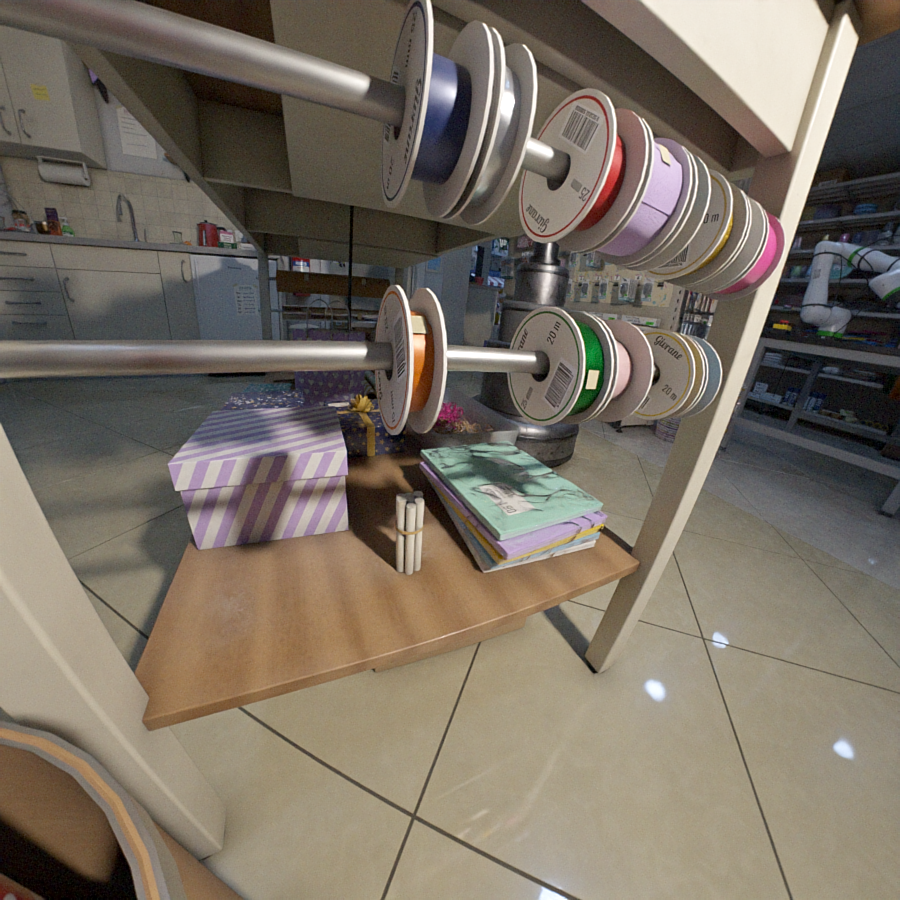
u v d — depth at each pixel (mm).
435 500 547
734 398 341
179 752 243
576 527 421
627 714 466
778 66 202
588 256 2130
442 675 511
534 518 410
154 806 216
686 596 716
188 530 749
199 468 334
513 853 314
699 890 288
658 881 295
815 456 1951
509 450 611
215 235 2148
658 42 170
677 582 760
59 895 129
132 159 1898
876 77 1566
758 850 316
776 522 1075
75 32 84
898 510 1270
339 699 454
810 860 307
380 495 543
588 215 181
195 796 253
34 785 94
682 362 257
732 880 294
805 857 309
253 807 324
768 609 685
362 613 325
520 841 324
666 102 237
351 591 350
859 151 2199
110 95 1722
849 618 665
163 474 966
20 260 1532
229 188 619
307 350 157
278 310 1343
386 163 161
